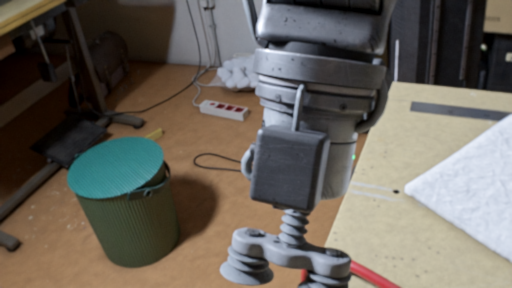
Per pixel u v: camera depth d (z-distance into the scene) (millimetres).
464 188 495
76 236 1701
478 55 1135
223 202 1760
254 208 1710
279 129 219
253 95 2415
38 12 1596
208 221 1684
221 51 2688
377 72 226
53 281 1527
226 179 1872
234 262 271
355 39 218
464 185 499
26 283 1531
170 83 2659
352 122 236
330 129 230
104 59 2557
